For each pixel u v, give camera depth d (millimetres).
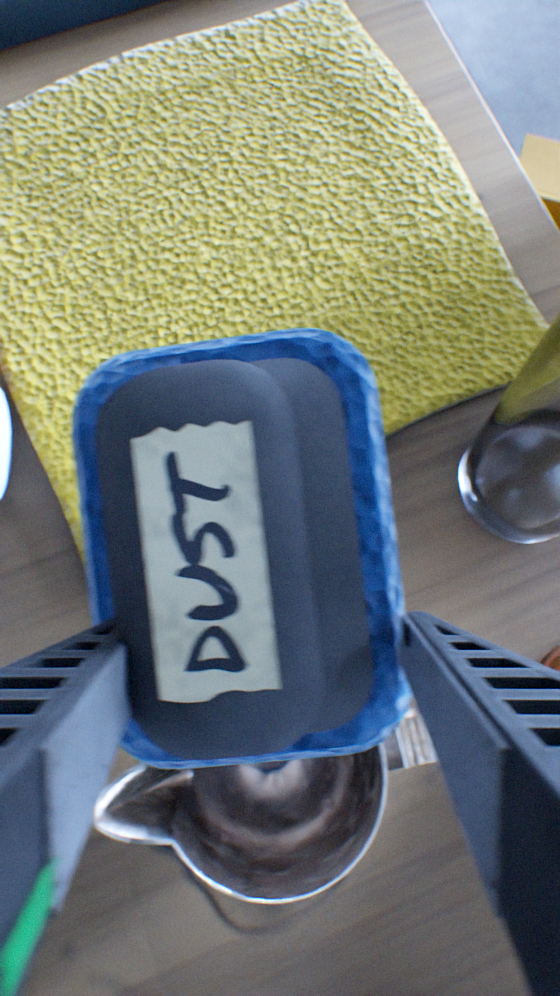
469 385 326
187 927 272
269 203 350
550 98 1422
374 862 279
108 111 361
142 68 367
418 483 319
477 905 276
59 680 104
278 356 150
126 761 286
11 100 368
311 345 149
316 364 149
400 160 357
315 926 273
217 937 271
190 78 367
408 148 358
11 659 296
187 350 152
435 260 342
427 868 279
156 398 119
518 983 269
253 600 117
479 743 90
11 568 306
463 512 316
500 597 307
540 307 344
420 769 288
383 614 147
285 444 119
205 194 350
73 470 311
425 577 308
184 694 118
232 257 342
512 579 309
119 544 121
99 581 152
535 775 73
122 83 364
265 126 362
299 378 143
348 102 365
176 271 339
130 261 339
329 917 273
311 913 274
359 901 275
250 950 270
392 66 370
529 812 75
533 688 104
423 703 123
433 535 313
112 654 117
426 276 340
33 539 309
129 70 367
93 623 156
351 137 361
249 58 371
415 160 357
